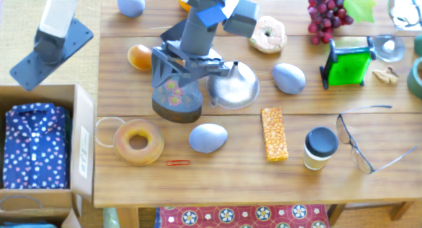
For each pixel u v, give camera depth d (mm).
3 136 2293
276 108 1646
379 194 1583
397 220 2293
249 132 1634
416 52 1728
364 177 1599
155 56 1461
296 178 1592
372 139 1639
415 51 1730
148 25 1743
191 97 1603
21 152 2158
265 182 1585
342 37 1752
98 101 1652
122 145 1571
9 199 2071
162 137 1593
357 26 1767
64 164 2154
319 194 1578
